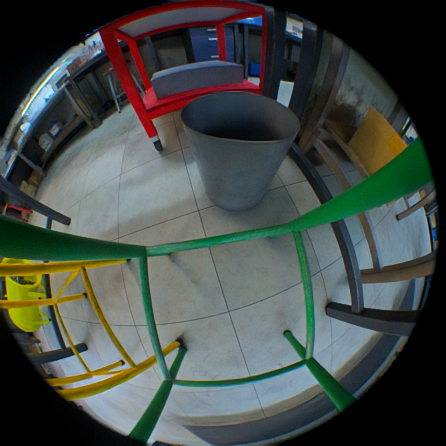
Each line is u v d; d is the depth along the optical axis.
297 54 0.595
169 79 0.307
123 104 1.019
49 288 0.259
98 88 0.710
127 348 0.308
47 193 0.707
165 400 0.078
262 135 0.332
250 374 0.257
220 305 0.350
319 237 0.378
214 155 0.214
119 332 0.330
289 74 1.061
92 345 0.298
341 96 0.182
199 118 0.281
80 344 0.267
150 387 0.240
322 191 0.260
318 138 0.313
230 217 0.429
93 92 0.697
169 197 0.473
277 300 0.337
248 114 0.294
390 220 0.331
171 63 0.836
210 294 0.363
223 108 0.285
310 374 0.206
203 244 0.211
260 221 0.416
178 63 0.864
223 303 0.351
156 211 0.461
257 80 0.915
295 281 0.347
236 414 0.163
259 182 0.277
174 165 0.520
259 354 0.284
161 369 0.143
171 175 0.505
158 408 0.053
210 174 0.283
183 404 0.204
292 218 0.408
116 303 0.368
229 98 0.256
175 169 0.513
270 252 0.383
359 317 0.144
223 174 0.257
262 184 0.292
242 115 0.303
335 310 0.245
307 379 0.197
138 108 0.327
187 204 0.457
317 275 0.341
